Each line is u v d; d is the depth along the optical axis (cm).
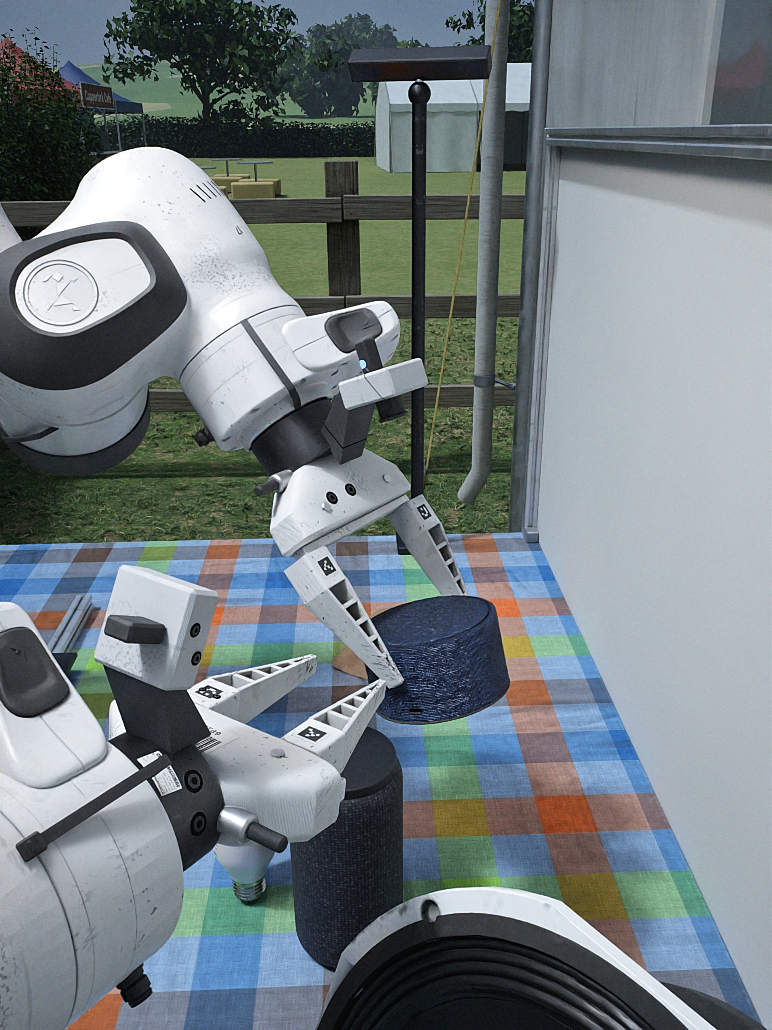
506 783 84.2
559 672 101.4
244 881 69.4
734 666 64.5
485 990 38.6
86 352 46.9
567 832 78.3
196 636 31.1
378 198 334.5
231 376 50.4
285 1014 62.4
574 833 78.2
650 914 70.1
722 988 64.0
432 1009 41.0
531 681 99.8
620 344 90.2
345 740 38.8
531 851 76.3
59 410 49.9
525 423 209.5
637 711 87.5
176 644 30.5
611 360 93.5
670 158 74.9
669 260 75.7
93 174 51.8
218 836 33.7
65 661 99.4
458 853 76.1
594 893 72.0
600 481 98.8
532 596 118.0
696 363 70.3
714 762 68.6
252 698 42.3
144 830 28.3
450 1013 40.6
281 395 50.8
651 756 83.6
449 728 92.1
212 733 36.4
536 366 124.4
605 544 97.4
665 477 78.0
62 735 28.7
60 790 27.4
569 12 159.8
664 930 68.7
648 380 81.9
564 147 111.7
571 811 80.7
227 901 71.6
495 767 86.4
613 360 92.8
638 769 85.9
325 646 106.9
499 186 198.9
